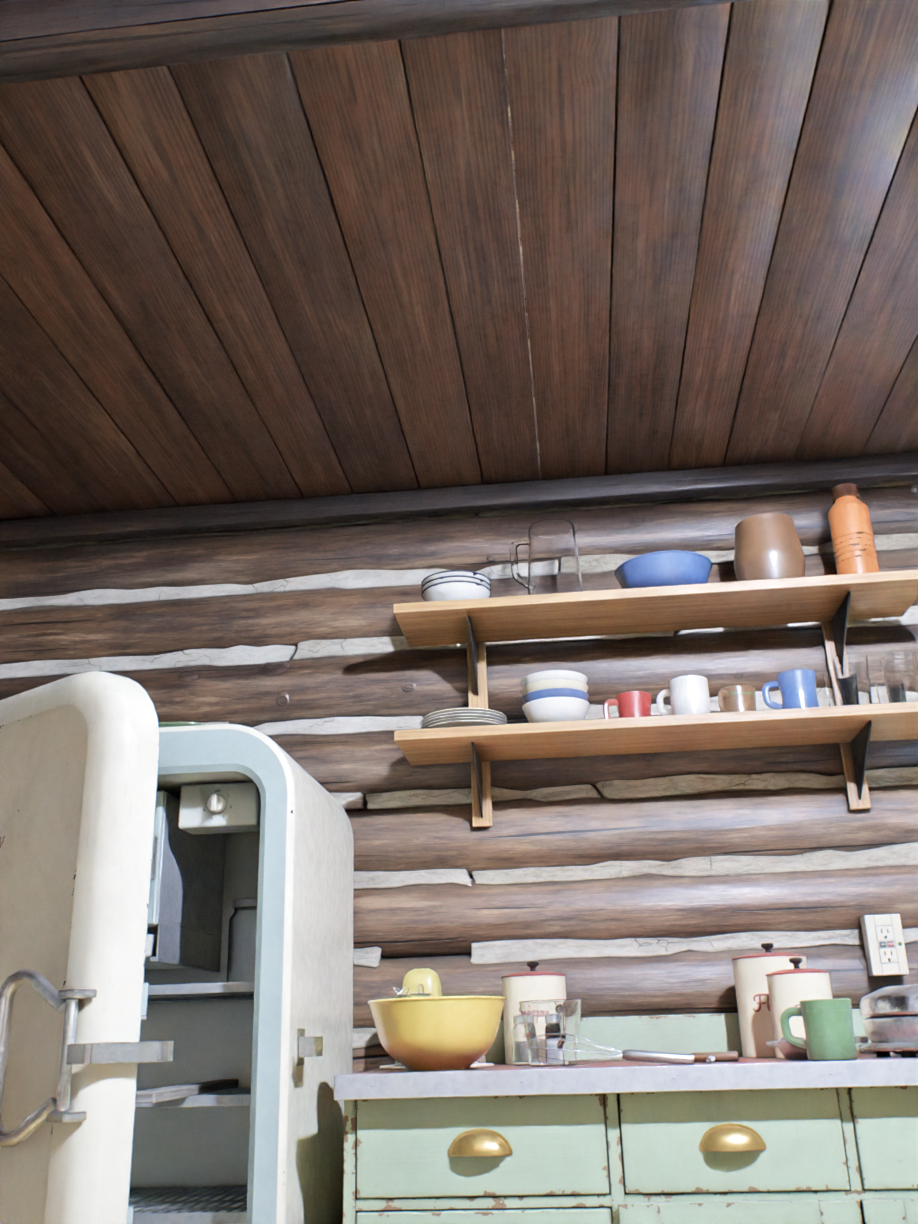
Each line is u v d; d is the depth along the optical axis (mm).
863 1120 1767
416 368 2348
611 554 2810
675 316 2203
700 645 2690
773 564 2502
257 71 1621
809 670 2404
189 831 2163
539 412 2526
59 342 2226
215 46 1463
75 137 1729
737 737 2469
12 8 1459
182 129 1719
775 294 2146
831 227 1972
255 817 2119
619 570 2578
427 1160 1814
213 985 2022
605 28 1568
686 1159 1774
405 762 2659
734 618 2608
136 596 2921
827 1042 1802
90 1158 1452
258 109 1686
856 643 2647
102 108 1677
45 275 2033
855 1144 1762
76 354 2266
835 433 2653
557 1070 1798
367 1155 1826
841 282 2117
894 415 2584
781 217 1947
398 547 2862
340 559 2871
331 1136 2149
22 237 1937
